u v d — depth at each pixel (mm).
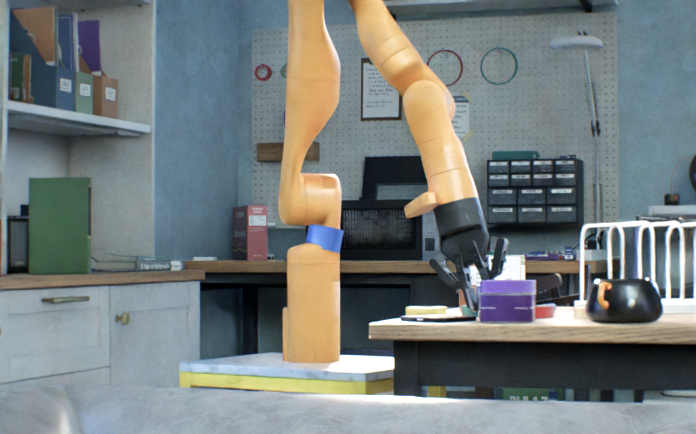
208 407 1303
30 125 3776
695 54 4894
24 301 3119
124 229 4081
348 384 2270
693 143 4892
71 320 3335
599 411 1201
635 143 4958
